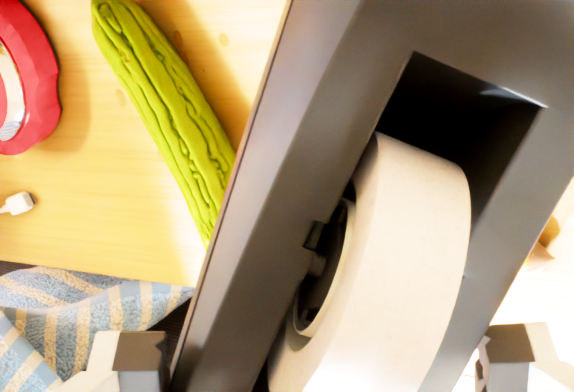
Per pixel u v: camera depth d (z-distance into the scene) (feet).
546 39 0.680
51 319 2.544
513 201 0.742
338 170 0.724
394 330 0.702
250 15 1.979
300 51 0.733
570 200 1.784
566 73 0.693
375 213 0.701
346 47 0.681
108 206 2.409
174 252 2.354
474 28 0.675
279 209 0.735
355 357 0.706
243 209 0.763
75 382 0.750
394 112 0.820
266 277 0.756
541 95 0.701
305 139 0.712
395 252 0.700
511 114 0.750
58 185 2.474
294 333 0.808
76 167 2.414
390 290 0.698
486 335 0.802
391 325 0.701
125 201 2.372
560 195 0.741
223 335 0.773
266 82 0.786
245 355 0.782
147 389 0.772
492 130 0.773
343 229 0.796
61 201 2.492
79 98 2.316
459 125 0.817
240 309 0.766
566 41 0.680
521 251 0.761
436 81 0.762
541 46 0.682
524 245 0.759
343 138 0.713
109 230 2.441
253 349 0.780
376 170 0.724
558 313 1.889
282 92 0.746
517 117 0.739
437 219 0.717
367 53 0.684
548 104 0.705
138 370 0.766
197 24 2.055
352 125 0.709
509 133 0.743
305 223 0.741
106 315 2.532
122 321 2.540
